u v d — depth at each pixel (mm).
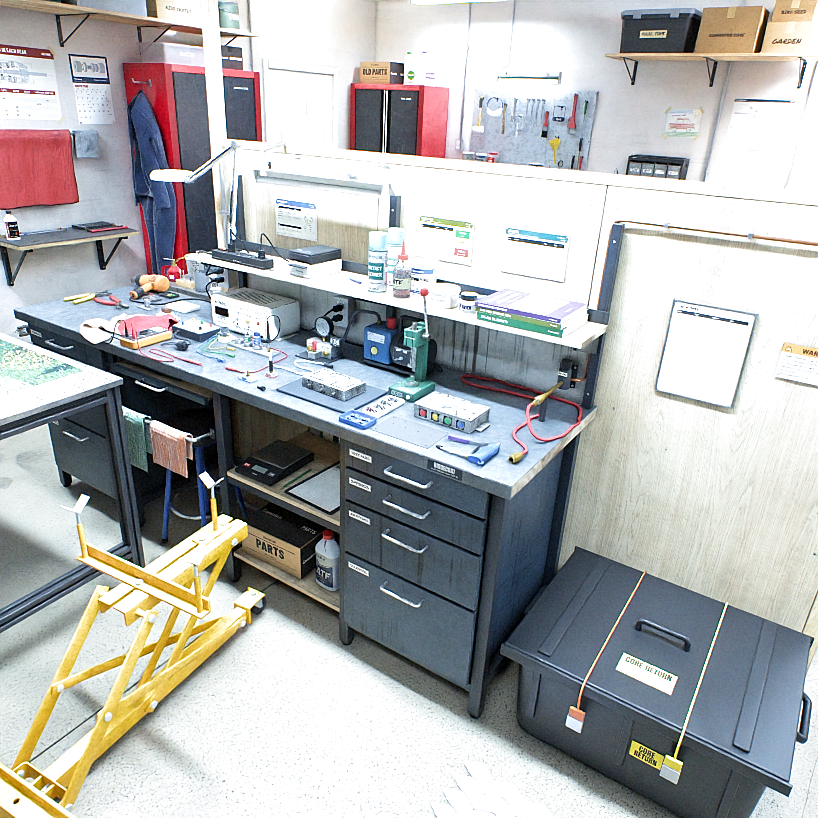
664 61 5431
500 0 5751
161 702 2119
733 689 1794
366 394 2168
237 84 4985
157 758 1939
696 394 1996
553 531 2362
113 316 2843
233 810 1807
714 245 1843
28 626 2394
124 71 4690
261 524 2532
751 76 5135
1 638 2336
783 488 1948
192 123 4753
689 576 2207
